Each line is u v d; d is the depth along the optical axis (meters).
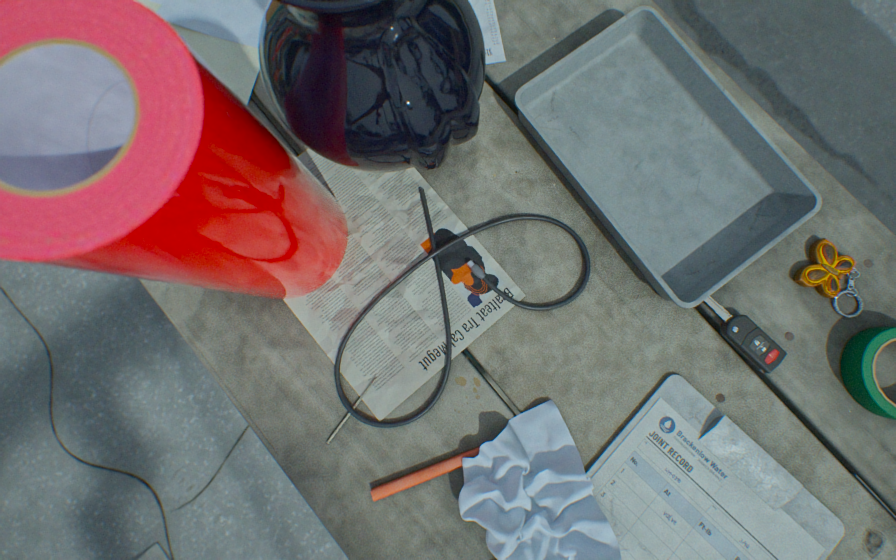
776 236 0.422
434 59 0.301
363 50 0.280
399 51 0.287
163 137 0.196
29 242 0.188
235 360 0.436
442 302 0.441
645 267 0.417
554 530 0.394
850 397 0.438
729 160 0.470
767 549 0.412
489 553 0.412
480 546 0.413
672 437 0.426
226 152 0.218
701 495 0.418
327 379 0.435
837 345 0.445
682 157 0.470
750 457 0.416
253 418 0.428
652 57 0.485
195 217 0.215
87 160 0.255
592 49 0.461
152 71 0.201
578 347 0.443
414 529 0.415
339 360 0.431
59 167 0.237
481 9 0.497
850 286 0.455
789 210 0.455
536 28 0.495
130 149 0.195
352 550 0.411
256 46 0.487
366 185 0.464
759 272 0.456
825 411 0.435
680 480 0.420
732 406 0.436
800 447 0.431
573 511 0.402
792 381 0.439
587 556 0.385
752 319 0.448
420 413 0.426
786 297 0.452
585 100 0.478
